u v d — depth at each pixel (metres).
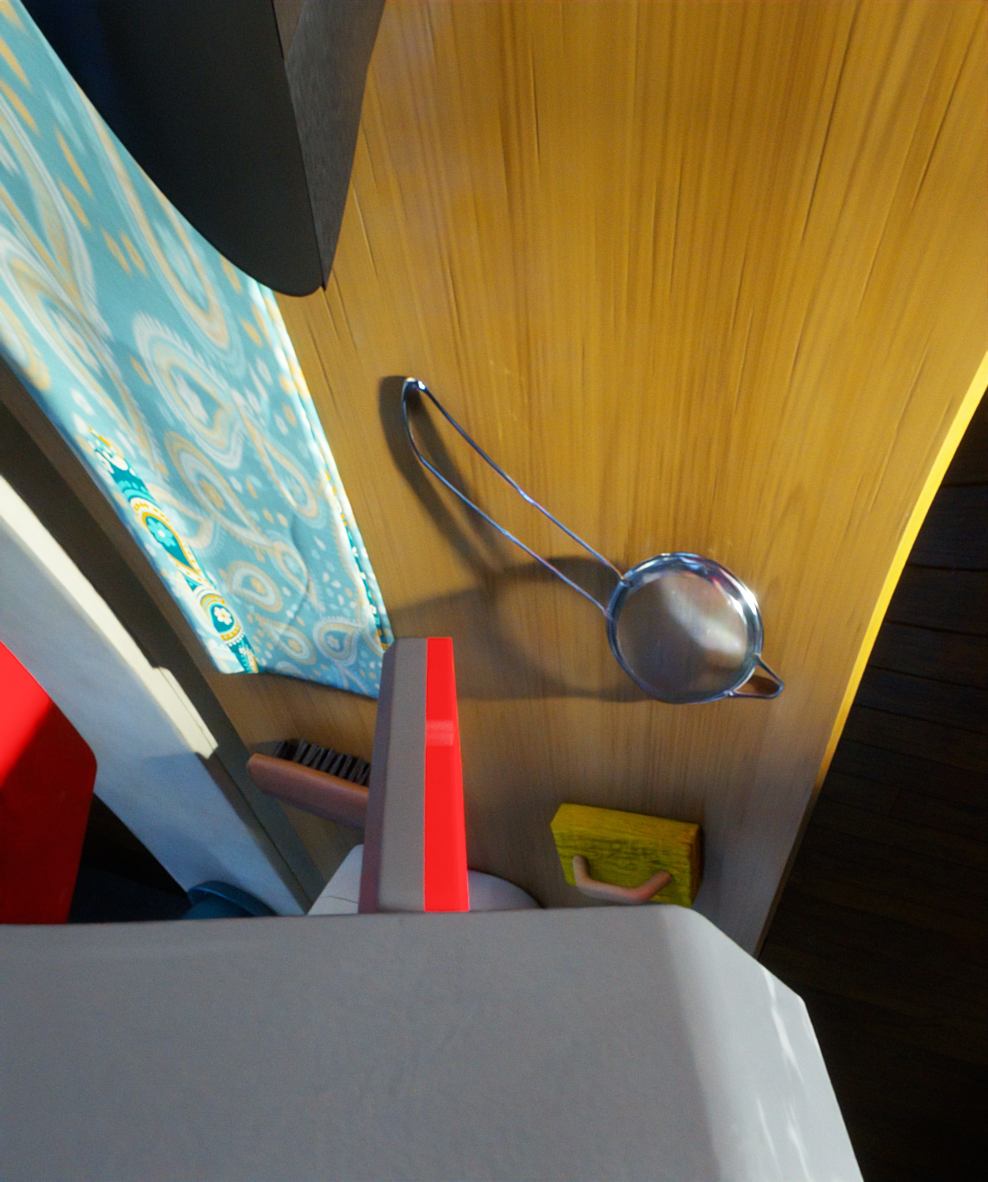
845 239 0.250
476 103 0.268
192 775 0.637
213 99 0.189
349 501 0.366
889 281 0.252
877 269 0.251
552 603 0.371
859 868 1.627
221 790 0.644
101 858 3.471
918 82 0.239
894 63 0.238
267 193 0.196
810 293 0.256
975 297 0.250
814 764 0.400
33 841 0.083
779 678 0.356
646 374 0.280
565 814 0.499
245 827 0.690
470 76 0.267
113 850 3.313
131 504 0.419
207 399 0.361
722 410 0.278
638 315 0.272
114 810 0.770
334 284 0.309
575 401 0.294
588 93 0.257
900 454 0.272
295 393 0.338
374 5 0.223
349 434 0.342
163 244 0.331
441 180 0.279
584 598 0.362
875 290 0.253
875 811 1.467
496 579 0.371
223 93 0.189
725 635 0.325
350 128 0.216
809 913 1.833
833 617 0.323
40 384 0.394
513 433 0.310
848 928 1.827
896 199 0.246
